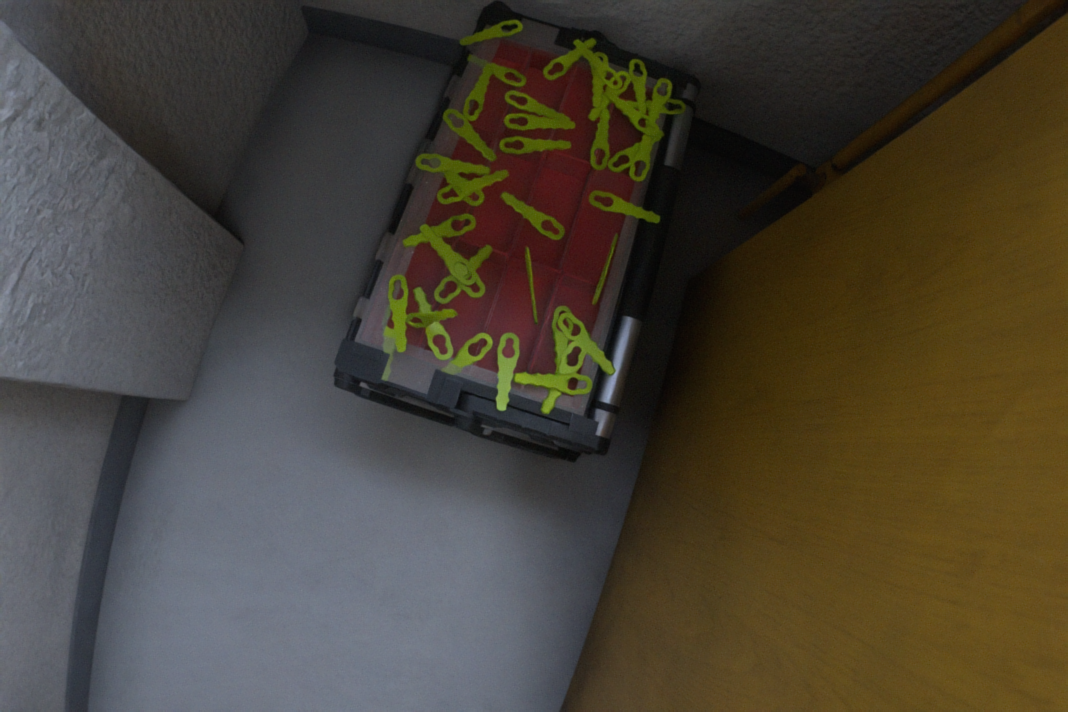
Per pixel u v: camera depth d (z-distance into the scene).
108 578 0.709
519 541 0.794
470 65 0.667
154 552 0.729
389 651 0.744
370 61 0.912
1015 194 0.253
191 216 0.647
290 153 0.867
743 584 0.435
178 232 0.628
